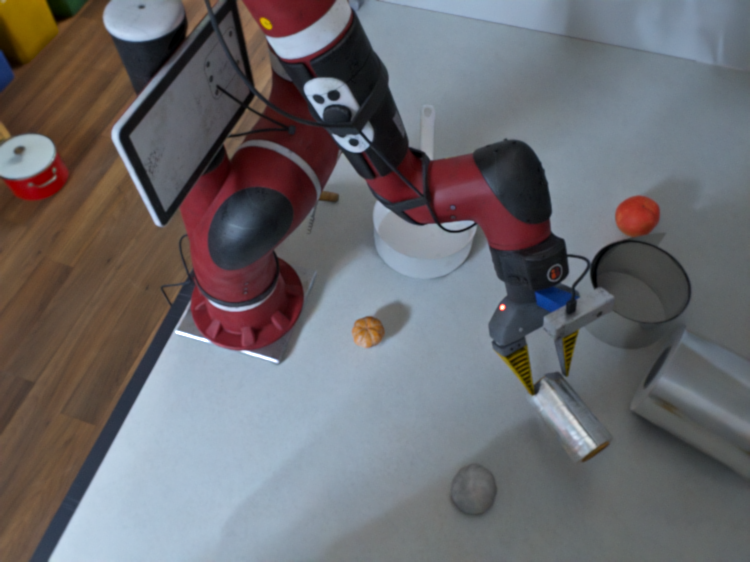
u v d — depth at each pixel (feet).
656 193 4.275
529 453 3.323
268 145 2.729
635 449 3.334
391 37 5.169
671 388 3.024
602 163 4.422
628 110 4.706
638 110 4.706
